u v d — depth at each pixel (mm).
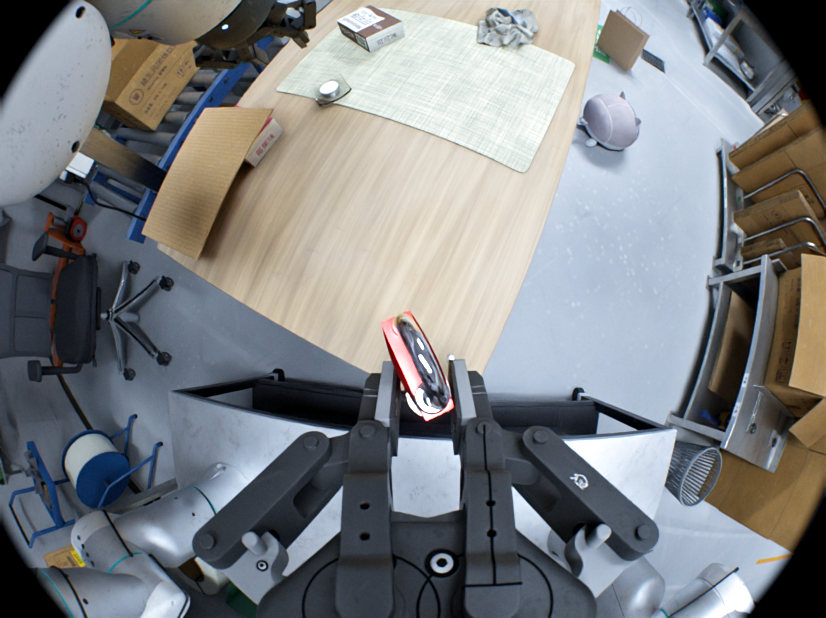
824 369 259
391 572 52
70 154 75
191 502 418
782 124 381
